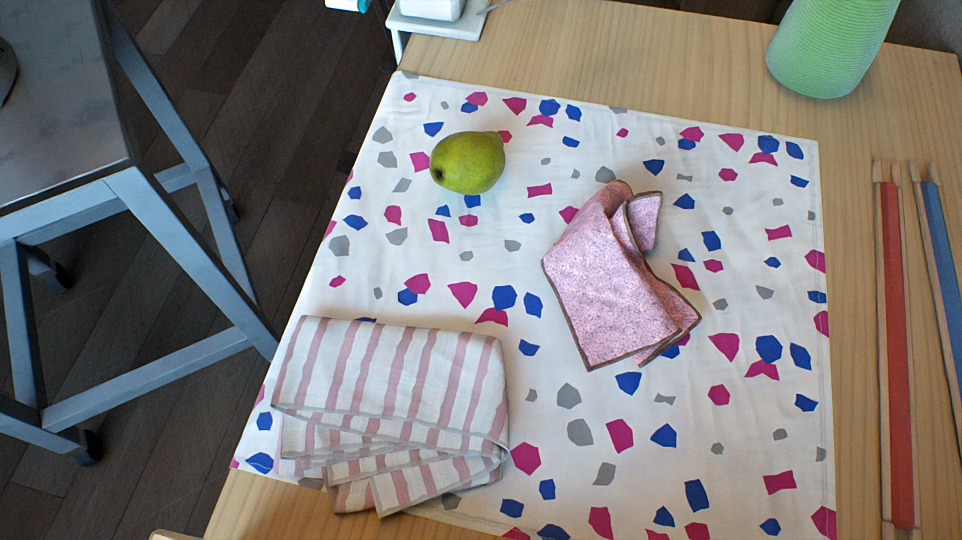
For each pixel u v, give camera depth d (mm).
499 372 477
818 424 478
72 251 1438
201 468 1188
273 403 472
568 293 526
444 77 671
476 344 490
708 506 450
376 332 507
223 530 447
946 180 595
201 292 1379
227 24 1825
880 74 667
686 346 512
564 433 479
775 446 471
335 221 576
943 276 529
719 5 1544
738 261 552
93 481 1176
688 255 556
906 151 613
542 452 472
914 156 610
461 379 480
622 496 455
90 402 1042
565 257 519
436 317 529
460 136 553
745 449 470
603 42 696
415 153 618
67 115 710
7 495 1164
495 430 448
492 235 569
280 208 1489
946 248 541
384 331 507
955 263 538
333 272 550
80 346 1318
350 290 543
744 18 1559
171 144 1596
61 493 1165
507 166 608
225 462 1193
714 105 646
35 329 1142
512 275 548
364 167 606
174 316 1350
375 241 568
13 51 760
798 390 492
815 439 473
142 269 1410
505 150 619
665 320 494
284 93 1679
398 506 440
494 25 712
